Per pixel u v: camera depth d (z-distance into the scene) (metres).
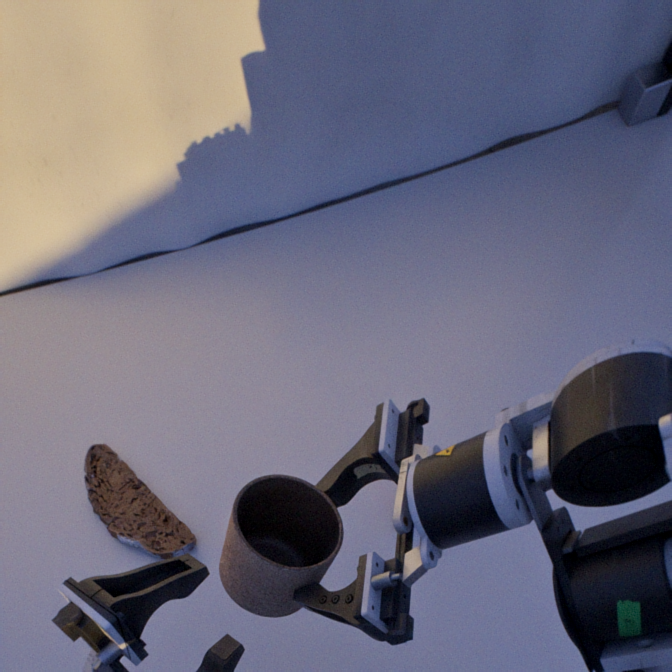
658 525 0.280
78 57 0.587
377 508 0.655
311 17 0.619
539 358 0.708
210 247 0.766
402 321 0.728
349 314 0.733
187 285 0.750
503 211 0.772
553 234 0.759
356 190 0.785
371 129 0.728
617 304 0.727
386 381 0.704
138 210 0.717
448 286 0.741
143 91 0.619
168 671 0.604
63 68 0.589
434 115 0.739
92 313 0.739
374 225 0.771
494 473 0.289
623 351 0.263
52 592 0.632
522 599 0.620
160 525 0.639
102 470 0.660
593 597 0.301
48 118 0.614
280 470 0.671
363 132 0.727
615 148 0.795
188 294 0.746
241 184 0.731
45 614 0.624
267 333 0.727
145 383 0.709
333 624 0.616
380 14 0.639
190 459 0.678
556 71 0.753
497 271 0.746
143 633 0.616
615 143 0.797
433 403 0.693
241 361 0.716
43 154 0.637
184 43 0.602
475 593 0.623
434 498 0.311
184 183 0.702
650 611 0.288
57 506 0.662
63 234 0.708
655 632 0.316
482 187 0.784
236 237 0.770
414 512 0.320
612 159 0.790
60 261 0.736
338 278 0.749
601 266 0.743
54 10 0.557
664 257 0.744
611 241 0.753
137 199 0.706
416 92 0.712
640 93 0.776
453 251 0.757
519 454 0.314
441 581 0.628
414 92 0.711
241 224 0.773
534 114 0.789
